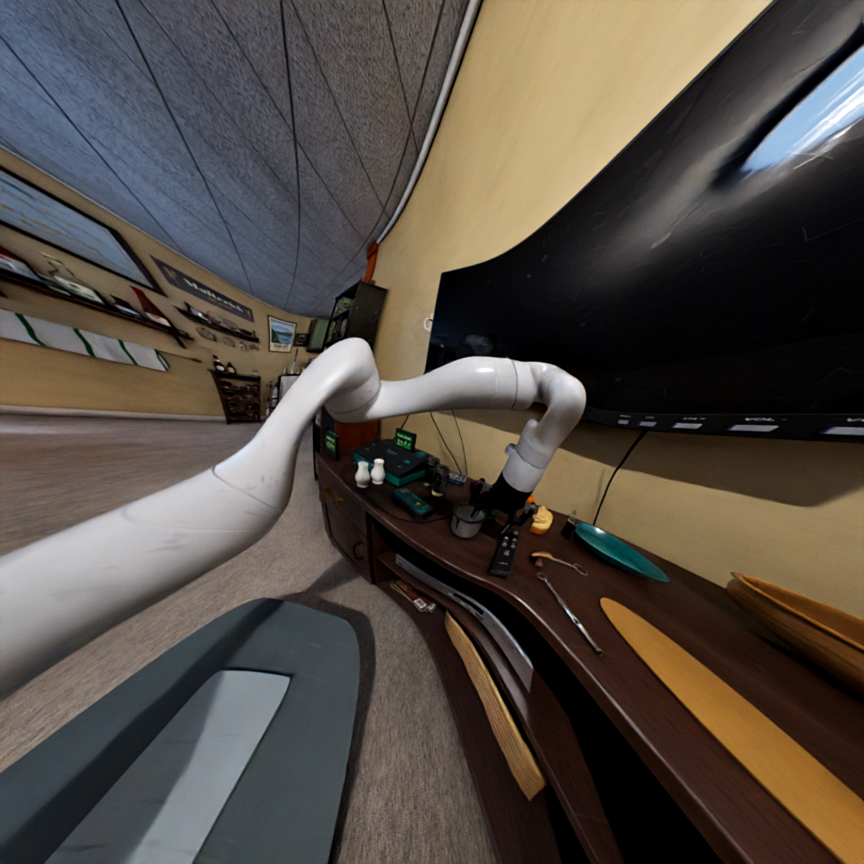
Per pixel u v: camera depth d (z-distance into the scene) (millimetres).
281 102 926
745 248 332
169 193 1530
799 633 303
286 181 1105
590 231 412
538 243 467
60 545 120
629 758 272
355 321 1078
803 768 230
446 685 429
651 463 438
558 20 580
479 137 694
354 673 306
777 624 311
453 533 461
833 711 283
